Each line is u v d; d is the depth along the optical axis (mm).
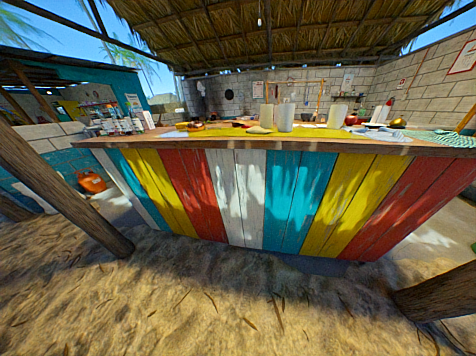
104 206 1487
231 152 535
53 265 859
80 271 832
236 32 2708
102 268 859
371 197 530
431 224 1083
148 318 633
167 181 717
